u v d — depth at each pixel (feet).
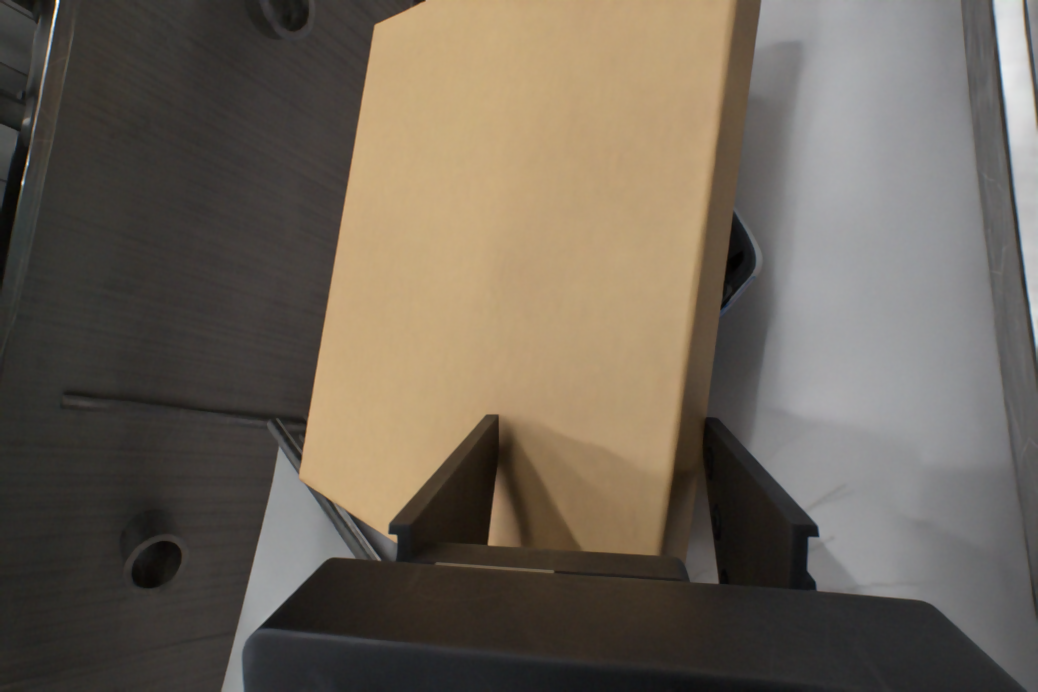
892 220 0.542
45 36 2.253
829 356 0.563
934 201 0.521
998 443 0.467
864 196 0.562
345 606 0.228
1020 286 0.377
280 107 2.543
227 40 2.318
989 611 0.457
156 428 2.472
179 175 2.302
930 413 0.499
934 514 0.488
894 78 0.560
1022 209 0.376
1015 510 0.455
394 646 0.203
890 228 0.542
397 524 0.292
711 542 0.621
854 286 0.557
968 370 0.486
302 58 2.566
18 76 4.461
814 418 0.564
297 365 2.929
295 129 2.620
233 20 2.318
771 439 0.591
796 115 0.622
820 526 0.547
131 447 2.415
